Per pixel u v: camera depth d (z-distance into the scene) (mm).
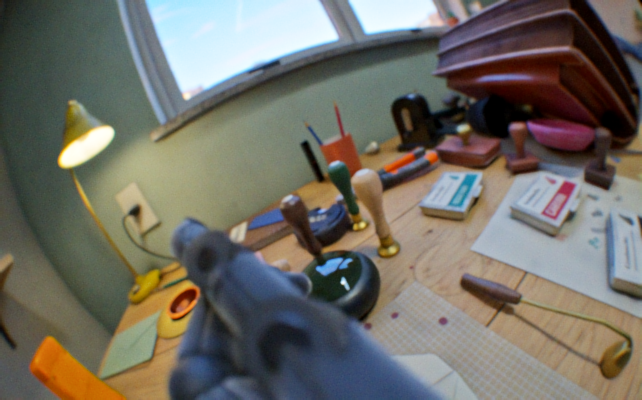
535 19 109
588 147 153
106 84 319
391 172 336
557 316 73
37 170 264
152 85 425
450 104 402
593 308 53
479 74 280
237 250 57
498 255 143
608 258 62
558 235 115
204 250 56
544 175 162
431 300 146
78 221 363
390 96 595
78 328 327
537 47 127
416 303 150
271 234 344
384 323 148
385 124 612
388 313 155
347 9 541
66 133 172
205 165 475
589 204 106
